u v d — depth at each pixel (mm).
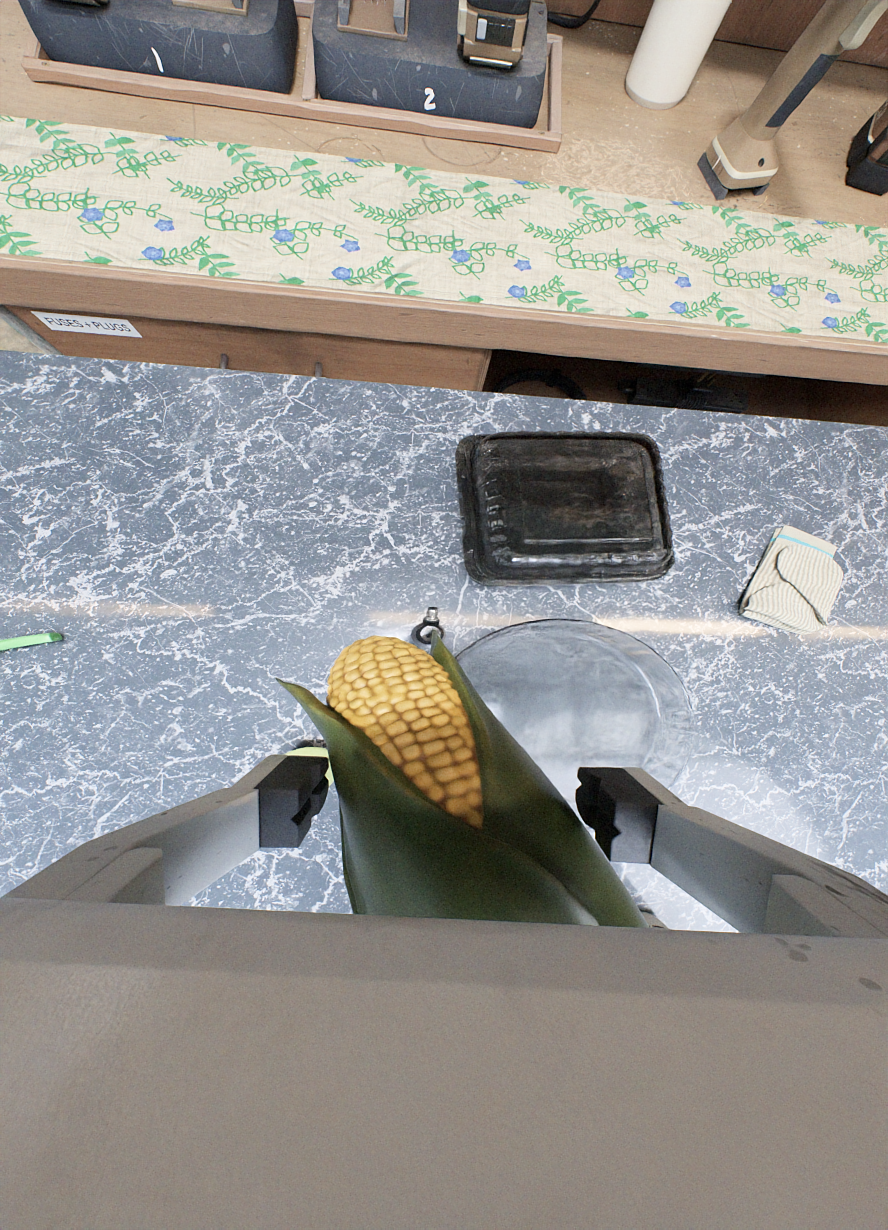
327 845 314
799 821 350
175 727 314
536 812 66
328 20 321
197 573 331
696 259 370
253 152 343
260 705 322
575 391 719
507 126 359
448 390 372
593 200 368
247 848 63
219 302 341
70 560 323
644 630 359
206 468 342
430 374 445
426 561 349
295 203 340
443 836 58
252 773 69
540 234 358
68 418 337
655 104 386
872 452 405
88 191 325
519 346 382
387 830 62
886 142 365
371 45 321
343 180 347
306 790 68
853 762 361
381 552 347
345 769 71
